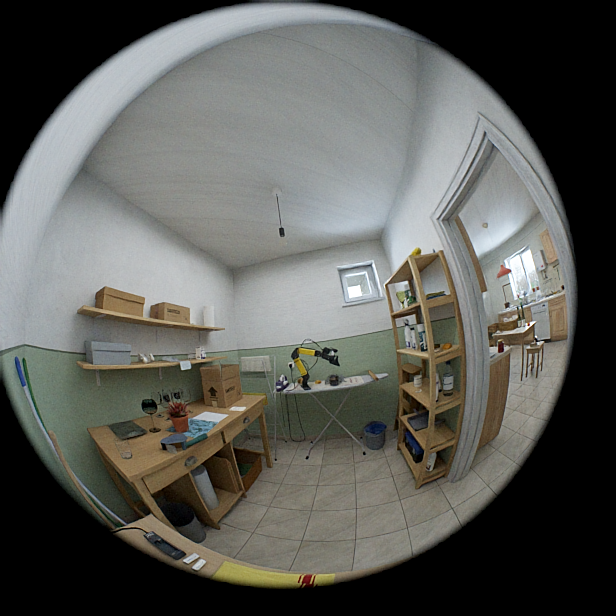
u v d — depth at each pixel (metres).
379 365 1.845
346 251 2.262
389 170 1.063
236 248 2.113
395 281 1.477
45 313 0.332
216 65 0.289
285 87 0.490
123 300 0.790
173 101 0.421
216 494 0.736
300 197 1.404
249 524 0.487
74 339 0.516
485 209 1.193
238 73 0.370
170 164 0.839
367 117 0.644
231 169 1.028
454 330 0.845
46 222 0.257
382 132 0.733
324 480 1.001
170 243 1.489
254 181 1.176
